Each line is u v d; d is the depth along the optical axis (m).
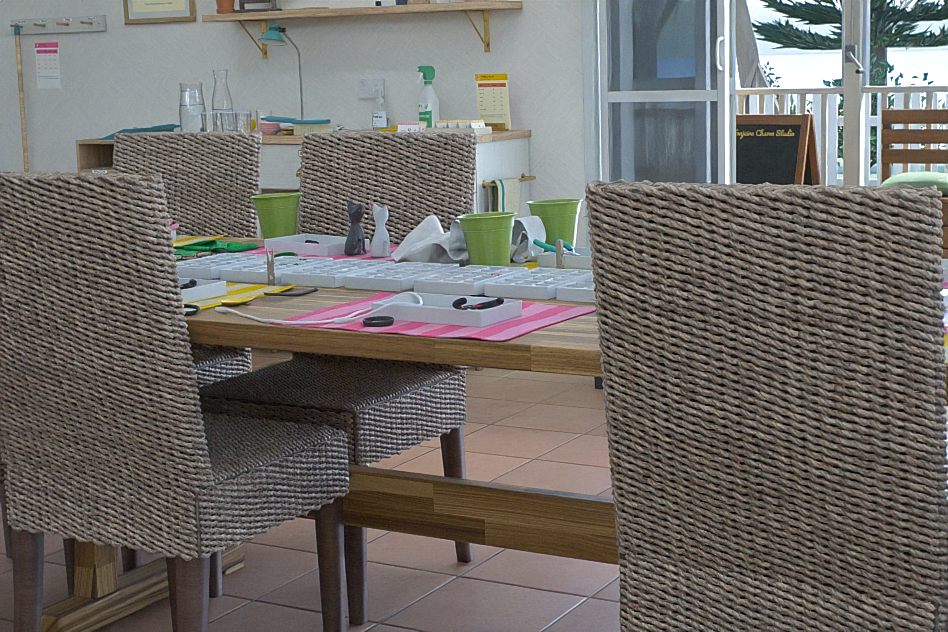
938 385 1.934
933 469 1.959
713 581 2.164
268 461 2.804
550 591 3.452
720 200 1.973
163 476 2.653
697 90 5.701
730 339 2.028
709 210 1.980
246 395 3.341
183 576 2.669
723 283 1.998
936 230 1.876
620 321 2.111
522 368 2.297
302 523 4.006
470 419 5.097
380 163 3.635
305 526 3.980
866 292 1.917
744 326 2.005
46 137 7.319
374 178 3.643
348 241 3.351
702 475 2.116
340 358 3.670
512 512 2.911
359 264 3.088
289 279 2.964
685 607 2.194
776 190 1.934
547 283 2.774
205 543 2.652
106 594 3.286
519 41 6.012
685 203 1.992
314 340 2.479
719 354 2.037
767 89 8.374
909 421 1.952
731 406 2.049
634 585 2.230
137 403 2.617
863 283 1.916
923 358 1.921
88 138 7.190
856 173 8.194
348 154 3.676
